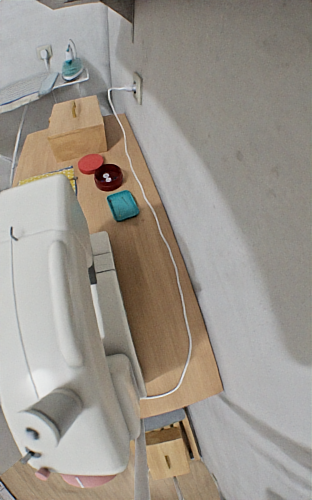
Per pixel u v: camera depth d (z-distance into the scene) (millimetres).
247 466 138
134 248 409
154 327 335
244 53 90
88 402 86
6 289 114
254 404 171
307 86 60
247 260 183
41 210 146
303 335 107
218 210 223
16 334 100
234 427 224
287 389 114
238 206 181
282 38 51
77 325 112
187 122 234
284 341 130
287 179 109
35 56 574
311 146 79
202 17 99
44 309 110
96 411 84
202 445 517
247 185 158
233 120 146
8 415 69
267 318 157
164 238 417
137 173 513
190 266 369
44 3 123
